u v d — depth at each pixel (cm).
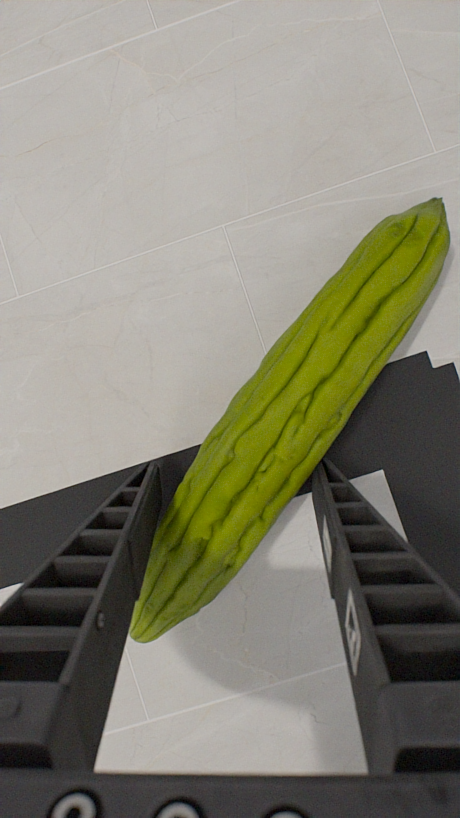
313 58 21.4
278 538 20.7
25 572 21.3
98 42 22.1
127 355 21.4
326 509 16.1
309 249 21.1
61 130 22.0
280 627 20.5
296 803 7.5
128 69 21.9
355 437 20.6
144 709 20.8
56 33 22.2
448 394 20.4
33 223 21.9
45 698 9.8
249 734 20.4
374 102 21.1
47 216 21.9
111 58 22.0
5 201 22.1
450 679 11.4
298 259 21.1
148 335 21.4
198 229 21.4
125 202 21.7
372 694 10.4
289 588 20.6
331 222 21.1
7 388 21.7
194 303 21.3
